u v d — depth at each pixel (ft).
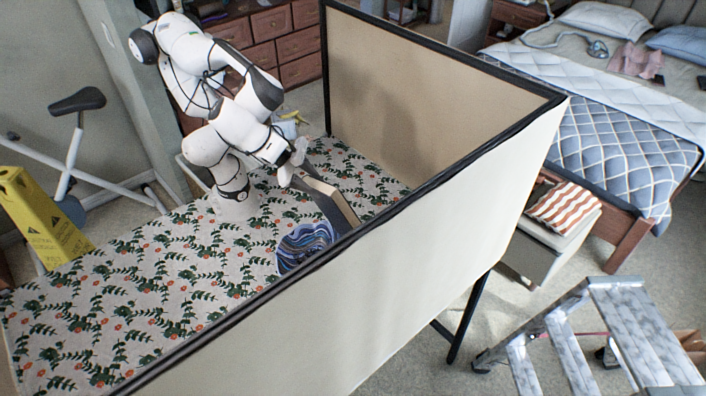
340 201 3.532
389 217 2.300
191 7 10.025
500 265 8.035
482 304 7.421
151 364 1.706
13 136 6.633
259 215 5.083
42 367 3.742
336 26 5.006
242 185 4.746
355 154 5.935
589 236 8.537
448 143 4.460
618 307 4.581
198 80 4.192
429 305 3.760
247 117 3.204
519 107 3.601
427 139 4.701
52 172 8.366
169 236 4.854
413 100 4.583
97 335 3.961
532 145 3.231
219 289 4.318
